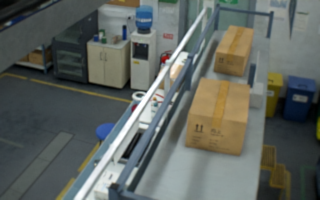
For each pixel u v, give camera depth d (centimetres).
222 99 188.7
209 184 160.4
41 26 61.0
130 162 140.1
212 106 182.8
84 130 476.1
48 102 536.6
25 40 57.1
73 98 550.0
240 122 170.4
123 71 569.2
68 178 390.6
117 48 544.0
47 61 631.2
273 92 491.9
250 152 181.4
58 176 392.5
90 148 442.0
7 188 368.0
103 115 510.6
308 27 485.7
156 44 577.7
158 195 153.9
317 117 486.5
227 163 173.8
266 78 257.5
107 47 549.2
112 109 525.5
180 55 358.0
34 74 617.5
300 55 505.4
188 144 184.6
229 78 256.9
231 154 179.5
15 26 53.9
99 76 576.3
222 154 180.3
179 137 193.6
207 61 282.3
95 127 483.4
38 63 623.8
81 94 561.7
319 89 514.6
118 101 546.2
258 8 500.6
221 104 184.2
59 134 465.2
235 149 177.4
